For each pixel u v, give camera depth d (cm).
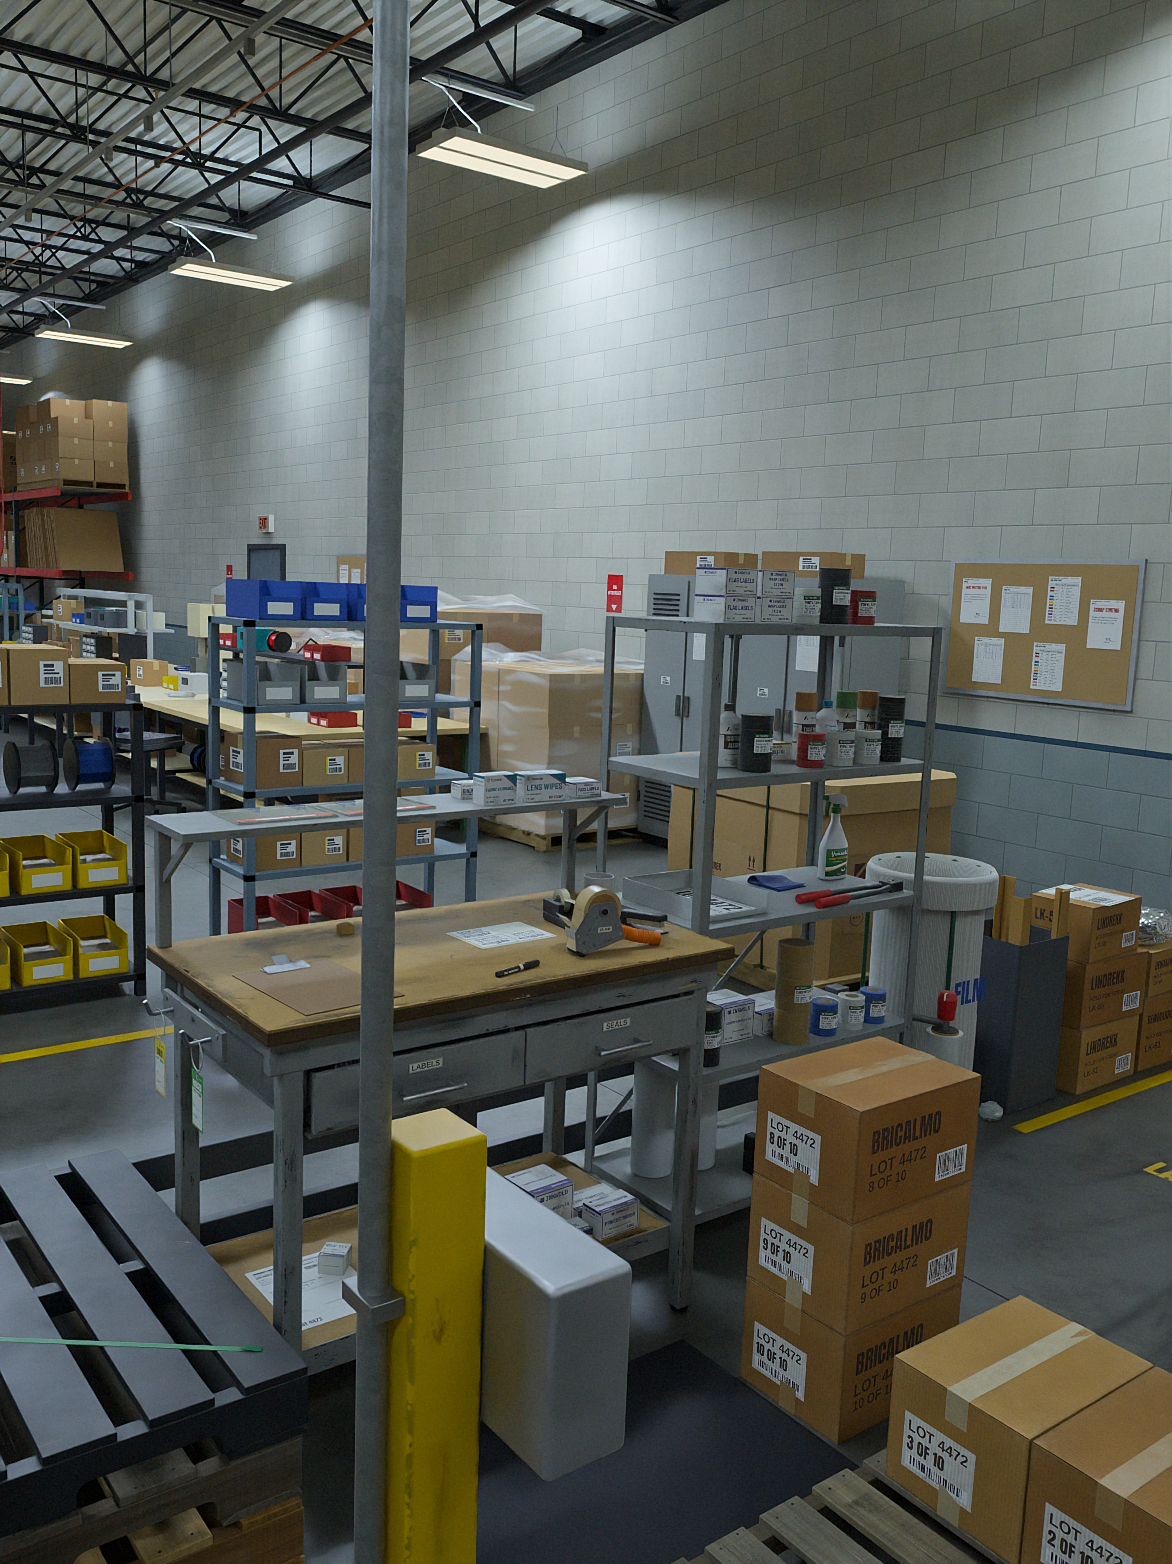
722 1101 428.4
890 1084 285.8
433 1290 89.9
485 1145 90.9
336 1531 249.9
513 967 288.5
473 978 283.8
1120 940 493.7
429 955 300.0
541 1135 384.4
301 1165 258.7
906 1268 287.0
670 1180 376.8
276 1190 259.2
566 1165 361.0
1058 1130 453.4
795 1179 286.5
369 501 82.0
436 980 281.4
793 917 363.3
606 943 305.4
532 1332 88.0
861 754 379.1
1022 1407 235.3
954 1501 240.2
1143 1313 337.9
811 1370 285.6
